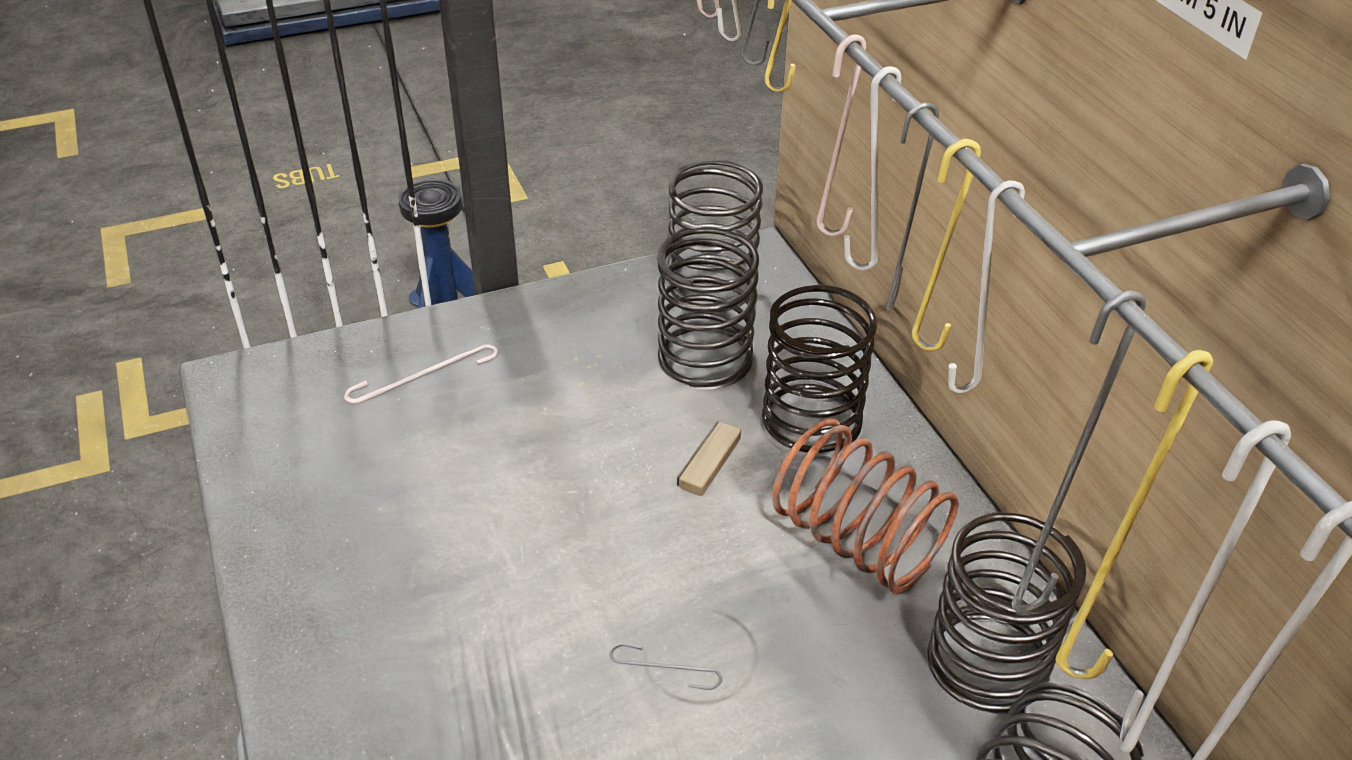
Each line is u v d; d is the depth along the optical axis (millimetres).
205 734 1804
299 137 980
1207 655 743
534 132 3026
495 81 996
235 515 921
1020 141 791
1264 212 616
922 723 799
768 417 999
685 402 1016
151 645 1916
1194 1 624
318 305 2528
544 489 944
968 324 906
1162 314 705
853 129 997
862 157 994
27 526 2089
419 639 842
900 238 969
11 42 3329
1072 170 749
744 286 1130
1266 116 600
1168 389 491
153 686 1862
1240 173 625
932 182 904
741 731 793
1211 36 619
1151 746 788
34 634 1928
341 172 2887
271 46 3330
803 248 1145
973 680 823
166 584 2003
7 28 3387
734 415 1006
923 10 859
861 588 878
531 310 1101
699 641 843
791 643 843
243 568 885
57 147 2950
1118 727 714
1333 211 577
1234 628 714
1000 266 848
